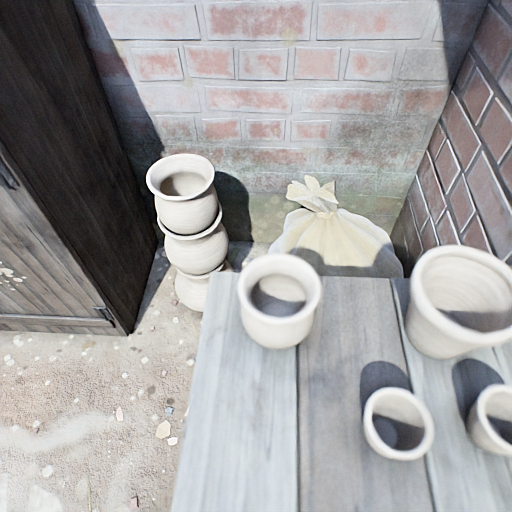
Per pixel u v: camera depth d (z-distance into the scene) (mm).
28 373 1087
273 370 528
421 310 455
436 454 461
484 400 427
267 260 511
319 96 910
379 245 914
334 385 514
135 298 1173
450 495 435
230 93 916
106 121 931
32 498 898
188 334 1157
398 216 1217
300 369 529
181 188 955
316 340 555
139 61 864
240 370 529
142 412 1017
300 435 477
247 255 1343
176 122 990
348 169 1087
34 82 654
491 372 523
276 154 1056
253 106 940
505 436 459
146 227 1248
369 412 420
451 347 475
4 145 592
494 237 684
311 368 529
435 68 841
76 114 793
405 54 820
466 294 534
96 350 1128
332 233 880
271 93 910
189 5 765
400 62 836
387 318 576
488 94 721
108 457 951
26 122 637
